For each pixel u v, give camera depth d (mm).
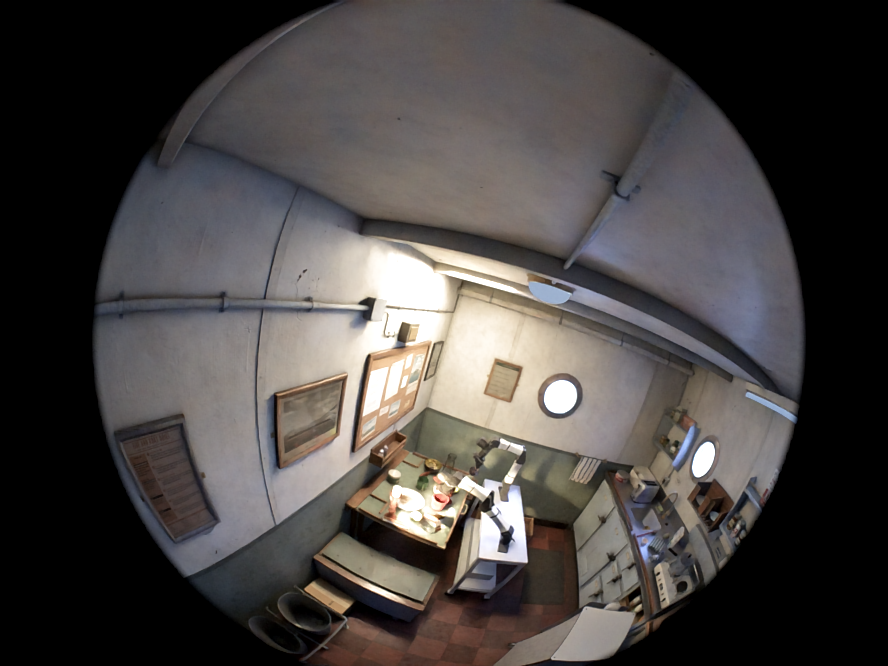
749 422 639
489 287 2356
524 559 1139
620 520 1401
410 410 2028
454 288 2237
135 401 159
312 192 577
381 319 1140
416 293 1528
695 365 1740
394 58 111
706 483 854
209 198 280
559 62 81
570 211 374
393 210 681
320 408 927
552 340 2242
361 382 1218
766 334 206
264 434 644
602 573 1069
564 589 1274
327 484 1091
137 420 155
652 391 1982
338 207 705
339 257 809
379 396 1428
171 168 121
